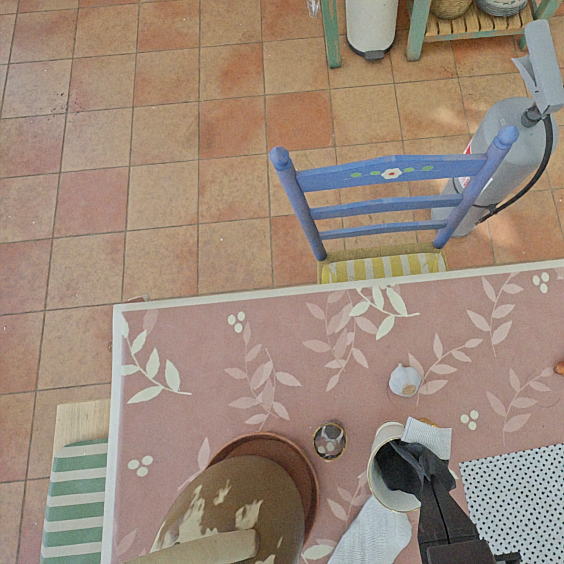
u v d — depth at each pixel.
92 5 1.620
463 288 0.537
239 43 1.568
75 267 1.324
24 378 1.229
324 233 0.723
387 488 0.401
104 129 1.464
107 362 1.242
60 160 1.431
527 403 0.503
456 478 0.481
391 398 0.505
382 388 0.509
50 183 1.407
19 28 1.590
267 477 0.370
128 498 0.471
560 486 0.477
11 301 1.294
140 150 1.441
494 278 0.540
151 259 1.331
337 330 0.526
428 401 0.504
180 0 1.625
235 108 1.487
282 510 0.350
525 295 0.536
